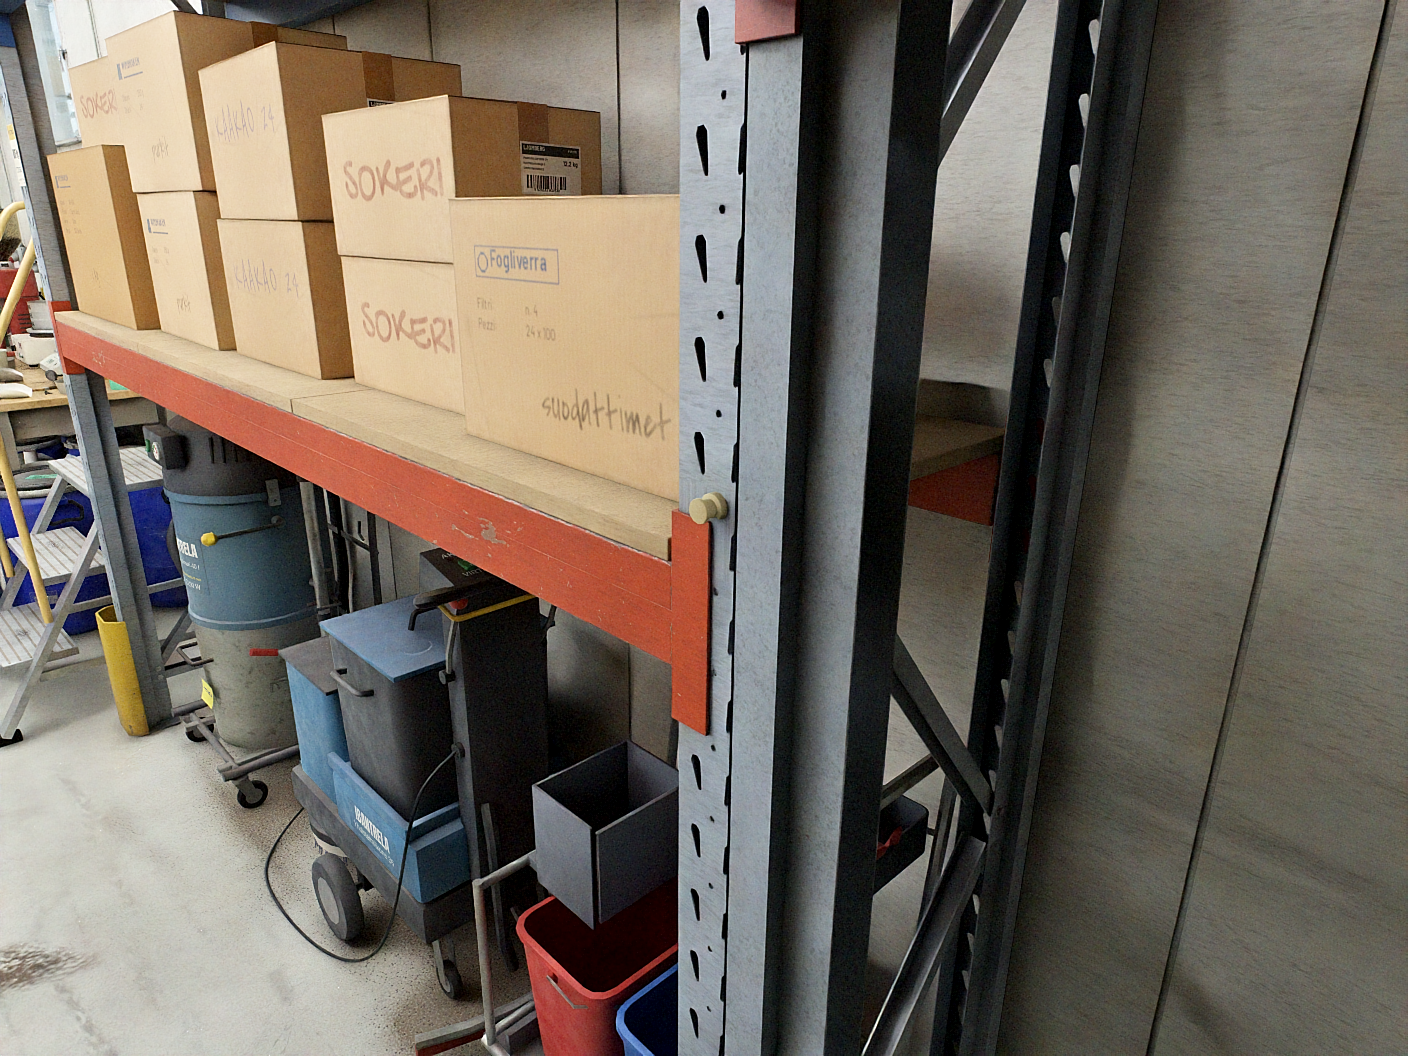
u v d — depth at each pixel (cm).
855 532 54.9
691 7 62.7
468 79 194.4
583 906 148.5
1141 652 116.1
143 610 282.3
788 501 56.3
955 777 121.4
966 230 120.4
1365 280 91.0
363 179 128.5
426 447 106.2
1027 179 113.1
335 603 248.2
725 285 66.2
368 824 185.6
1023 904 138.0
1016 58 110.8
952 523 132.1
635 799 167.9
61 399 368.5
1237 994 117.0
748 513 58.4
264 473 236.8
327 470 128.9
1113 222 100.3
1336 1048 109.6
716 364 68.7
